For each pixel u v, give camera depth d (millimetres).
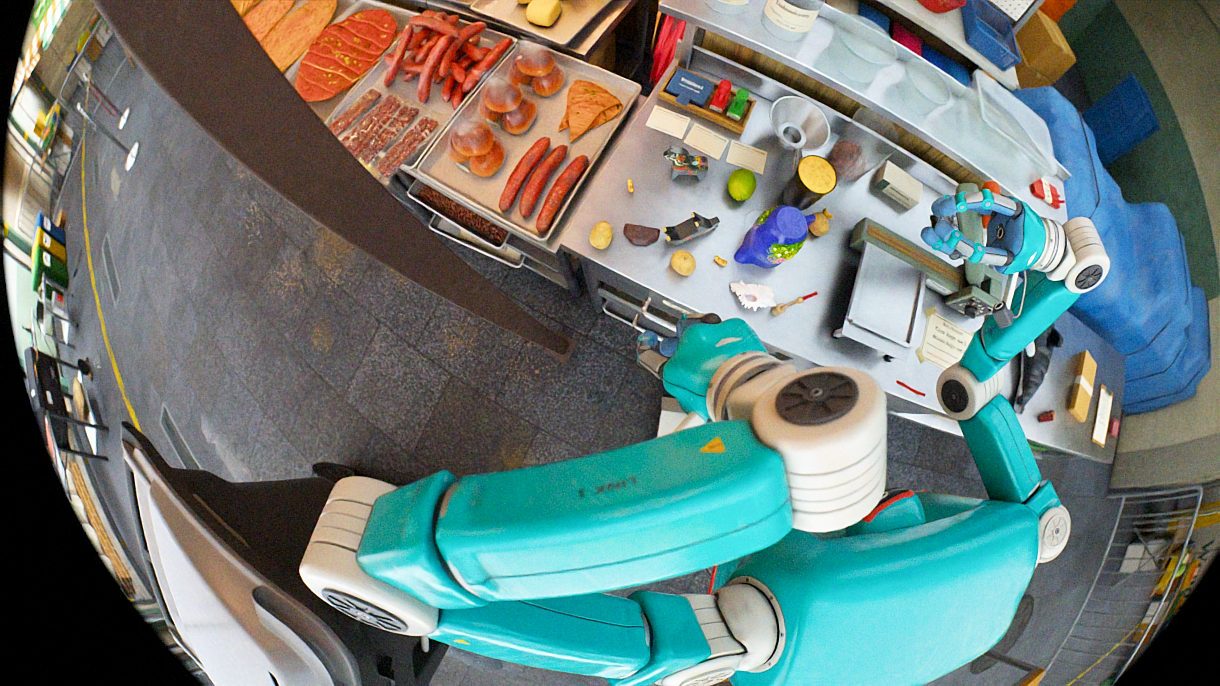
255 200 1496
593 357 1461
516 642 145
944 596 210
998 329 403
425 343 1393
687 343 278
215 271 1295
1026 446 362
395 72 1025
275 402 1141
